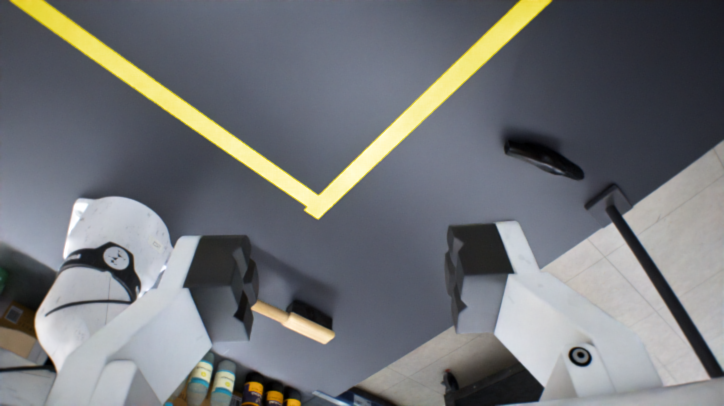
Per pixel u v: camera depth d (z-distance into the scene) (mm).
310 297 836
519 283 81
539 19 540
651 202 1742
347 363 968
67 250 639
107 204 679
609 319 72
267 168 665
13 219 715
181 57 561
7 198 688
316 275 801
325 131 631
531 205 716
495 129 633
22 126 610
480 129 633
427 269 797
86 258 596
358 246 761
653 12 531
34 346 1416
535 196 705
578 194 705
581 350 67
